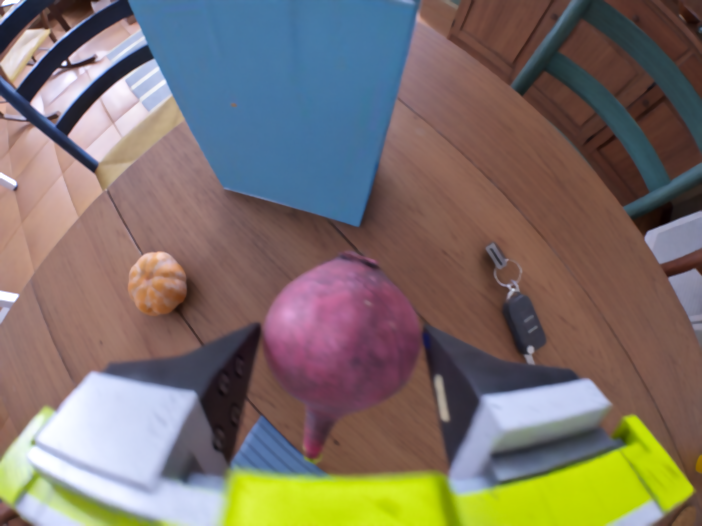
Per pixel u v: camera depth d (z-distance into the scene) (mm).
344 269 123
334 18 97
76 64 1255
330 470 233
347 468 235
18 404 216
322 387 103
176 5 96
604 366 262
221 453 74
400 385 116
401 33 97
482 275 279
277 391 248
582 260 289
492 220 292
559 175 312
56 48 346
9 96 308
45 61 343
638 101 753
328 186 229
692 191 972
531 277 281
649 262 296
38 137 1142
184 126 302
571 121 1116
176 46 122
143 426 51
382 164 300
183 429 55
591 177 317
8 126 1167
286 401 246
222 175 261
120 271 263
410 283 274
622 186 1081
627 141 374
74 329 245
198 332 255
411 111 318
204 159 293
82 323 248
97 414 51
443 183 298
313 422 127
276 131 181
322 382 102
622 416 249
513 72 1179
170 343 251
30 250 997
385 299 113
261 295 265
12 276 961
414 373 256
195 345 252
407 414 248
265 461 232
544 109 1214
